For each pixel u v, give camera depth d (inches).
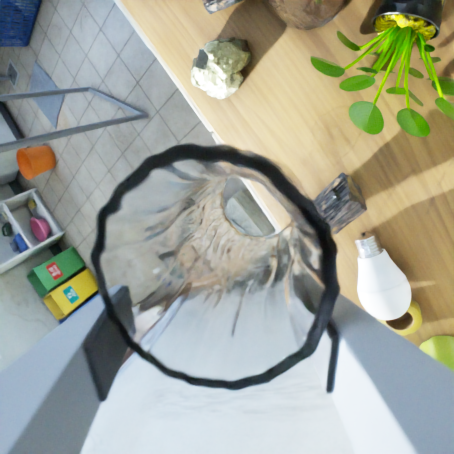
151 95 55.17
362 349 2.25
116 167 68.04
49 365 2.24
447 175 9.89
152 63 52.23
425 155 10.04
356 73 10.18
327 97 11.05
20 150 74.59
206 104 13.79
